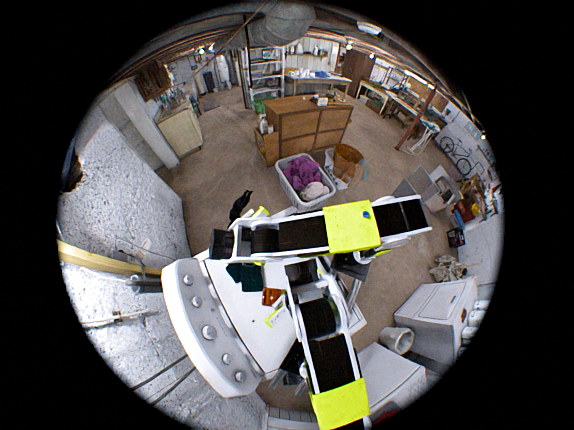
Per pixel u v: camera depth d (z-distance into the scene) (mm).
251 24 336
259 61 1711
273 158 1960
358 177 1580
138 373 223
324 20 304
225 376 305
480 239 951
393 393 349
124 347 261
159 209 1211
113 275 431
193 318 396
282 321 512
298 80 2099
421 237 1654
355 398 76
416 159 2390
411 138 2788
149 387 208
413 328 899
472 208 1290
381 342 1140
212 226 1731
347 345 129
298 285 225
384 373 609
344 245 183
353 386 89
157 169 2185
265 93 2706
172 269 461
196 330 371
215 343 391
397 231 163
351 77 2970
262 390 951
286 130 1594
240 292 557
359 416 54
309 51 1787
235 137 2412
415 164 2307
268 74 2039
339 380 100
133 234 734
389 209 177
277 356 447
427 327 706
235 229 261
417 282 1398
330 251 187
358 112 3028
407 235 154
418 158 2419
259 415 607
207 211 1812
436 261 1462
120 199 661
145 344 401
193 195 1915
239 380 317
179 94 1631
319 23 372
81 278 209
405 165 2252
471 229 1209
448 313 563
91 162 359
